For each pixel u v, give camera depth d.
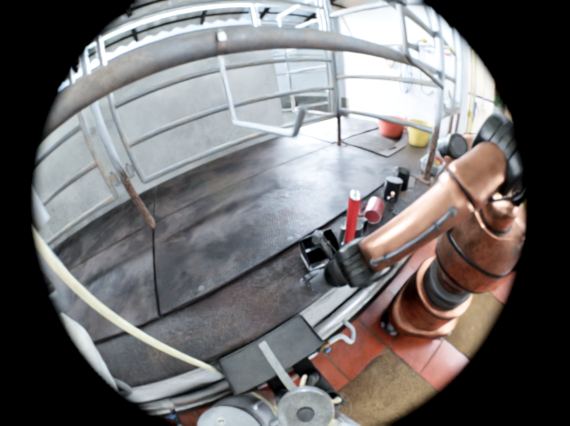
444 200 0.160
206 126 1.551
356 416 0.522
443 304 0.562
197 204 1.101
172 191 1.320
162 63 0.173
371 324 1.003
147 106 1.173
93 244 0.919
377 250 0.231
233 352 0.446
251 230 0.845
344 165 1.219
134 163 0.772
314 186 1.061
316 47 0.279
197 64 1.224
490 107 1.394
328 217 0.836
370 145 1.471
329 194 0.977
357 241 0.276
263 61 0.881
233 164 1.521
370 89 1.954
